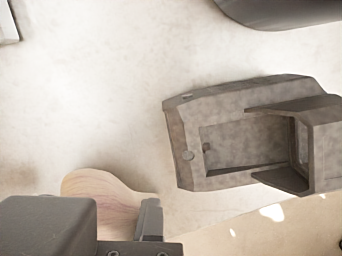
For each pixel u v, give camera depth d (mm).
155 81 166
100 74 162
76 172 148
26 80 161
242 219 1231
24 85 162
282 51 165
